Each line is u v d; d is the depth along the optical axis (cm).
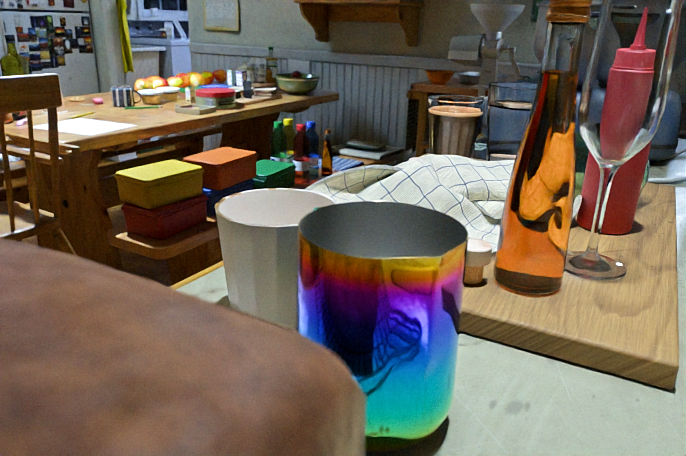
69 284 16.1
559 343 37.9
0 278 16.3
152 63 478.2
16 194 270.3
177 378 12.6
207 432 11.6
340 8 317.3
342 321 26.3
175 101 260.2
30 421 11.6
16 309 14.8
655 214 62.5
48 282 16.2
